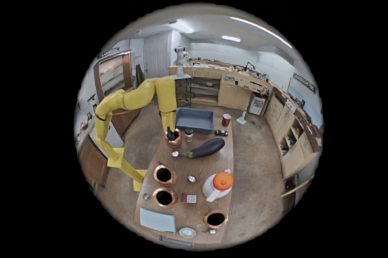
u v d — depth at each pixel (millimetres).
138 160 1349
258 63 3354
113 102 270
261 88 1947
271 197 847
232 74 1923
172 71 2072
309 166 585
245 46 2618
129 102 257
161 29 1121
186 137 772
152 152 1509
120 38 441
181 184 545
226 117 979
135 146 1546
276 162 1362
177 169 625
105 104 250
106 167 952
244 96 2221
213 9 266
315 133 460
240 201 942
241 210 818
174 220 328
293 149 993
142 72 2116
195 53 3983
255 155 1536
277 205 660
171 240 247
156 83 298
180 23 928
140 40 1355
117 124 1445
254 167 1356
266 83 1804
